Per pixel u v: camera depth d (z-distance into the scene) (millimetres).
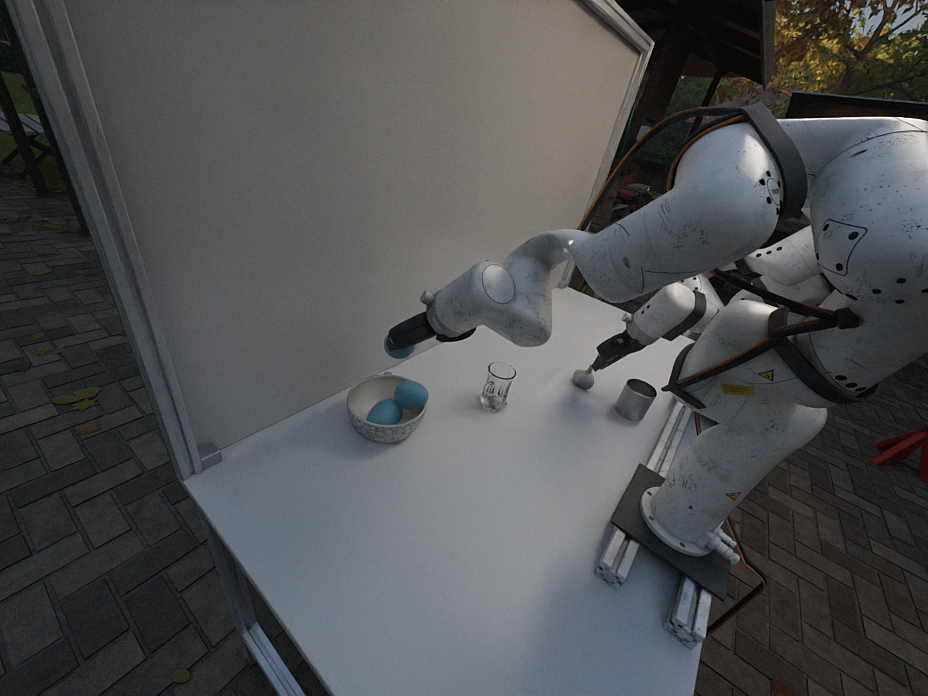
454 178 822
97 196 381
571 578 592
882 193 276
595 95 1143
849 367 367
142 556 1196
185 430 570
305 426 748
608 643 526
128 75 380
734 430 529
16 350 1820
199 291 523
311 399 790
